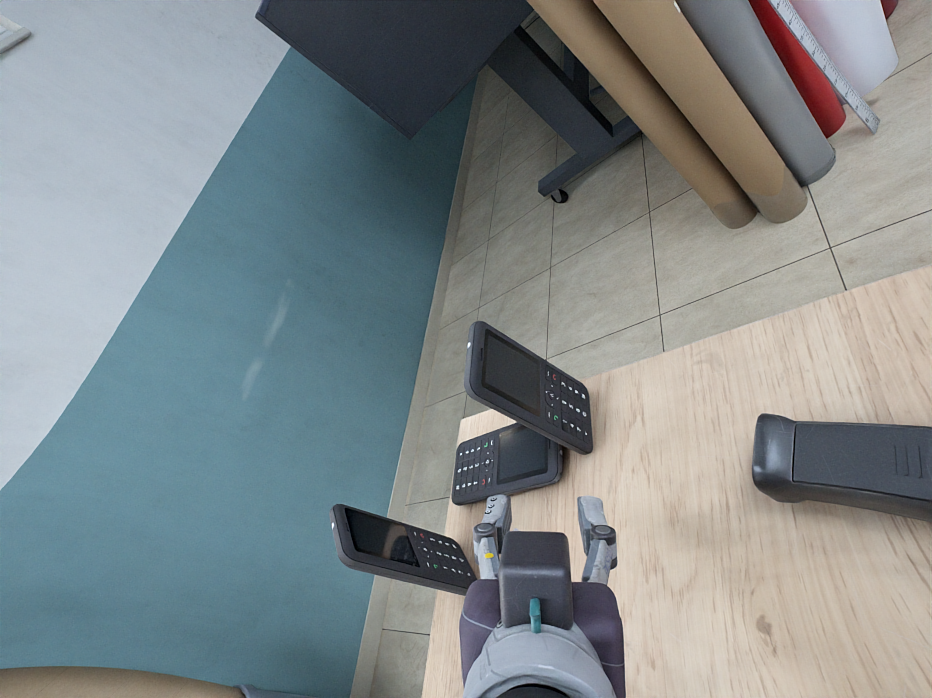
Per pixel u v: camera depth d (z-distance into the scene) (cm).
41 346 146.5
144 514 148.5
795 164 126.9
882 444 20.6
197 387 170.4
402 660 168.2
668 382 33.7
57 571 134.1
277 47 249.4
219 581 155.3
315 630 169.0
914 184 113.3
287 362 195.2
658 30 96.5
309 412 194.2
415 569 34.6
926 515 19.9
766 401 28.2
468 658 16.6
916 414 23.1
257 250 203.4
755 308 127.6
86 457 144.2
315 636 168.3
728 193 133.2
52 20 184.1
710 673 24.6
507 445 41.0
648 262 163.5
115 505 144.8
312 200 231.0
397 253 256.0
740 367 30.3
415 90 143.6
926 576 21.1
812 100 126.2
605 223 190.0
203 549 155.4
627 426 34.6
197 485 160.3
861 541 22.6
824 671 21.9
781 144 122.8
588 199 205.8
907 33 133.7
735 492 27.3
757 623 24.0
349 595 180.7
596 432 36.4
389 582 191.8
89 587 136.5
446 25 127.4
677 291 149.1
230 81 223.1
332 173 245.1
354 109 271.9
